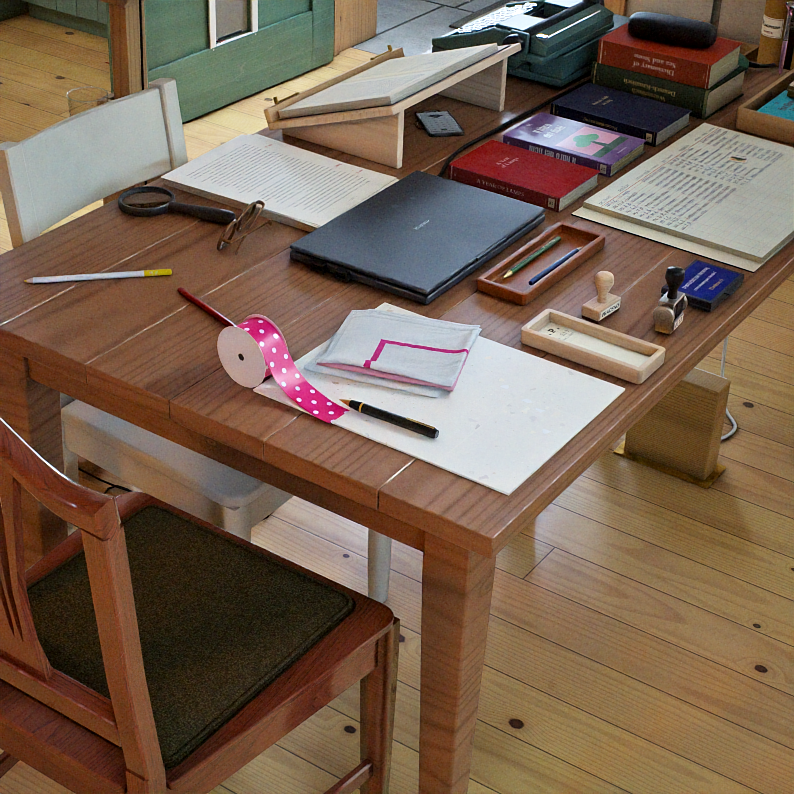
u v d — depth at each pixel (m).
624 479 3.108
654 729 2.510
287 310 2.091
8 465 1.498
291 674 1.931
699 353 2.059
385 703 2.090
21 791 2.345
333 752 2.441
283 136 2.595
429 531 1.731
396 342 1.996
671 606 2.776
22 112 4.613
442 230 2.260
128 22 2.699
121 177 2.467
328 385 1.926
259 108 4.701
